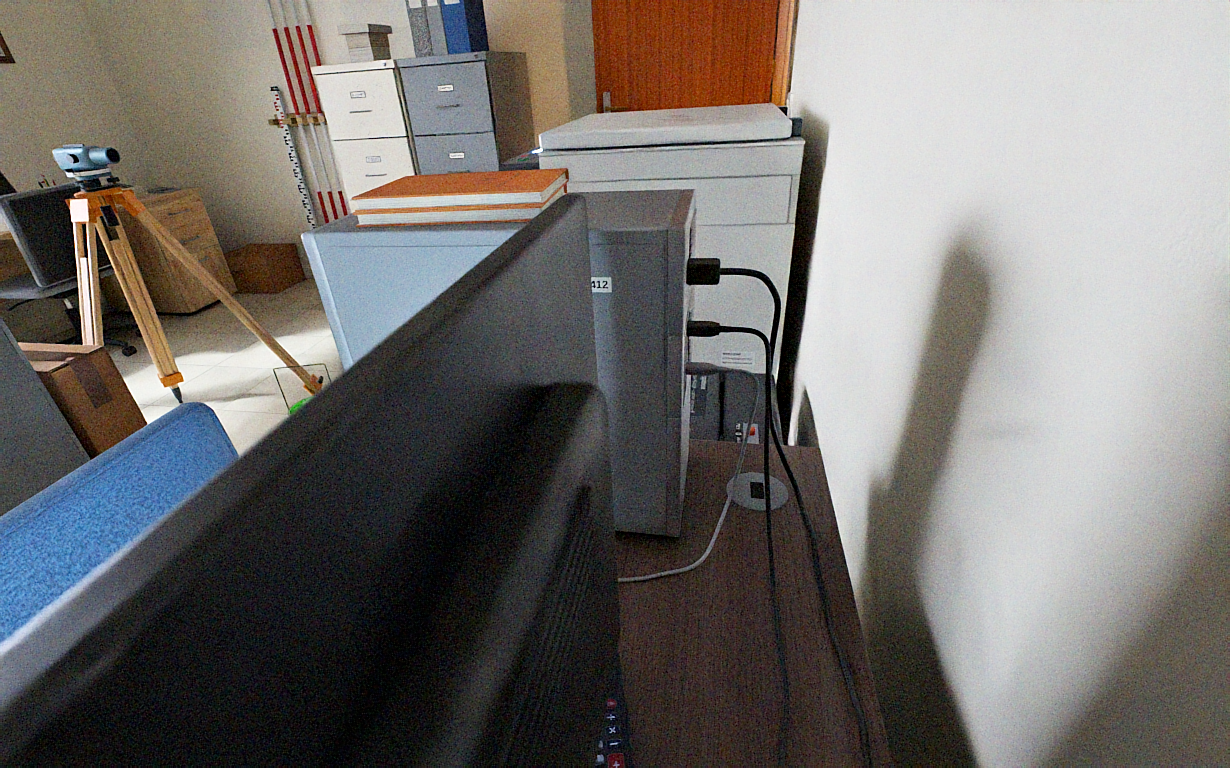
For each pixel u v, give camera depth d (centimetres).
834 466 102.0
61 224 278.2
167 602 8.0
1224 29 25.9
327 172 380.5
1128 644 29.8
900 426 67.5
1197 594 25.8
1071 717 34.0
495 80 277.8
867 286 85.7
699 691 49.6
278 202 399.7
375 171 306.2
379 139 296.9
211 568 8.6
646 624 55.9
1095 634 32.3
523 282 21.7
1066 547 35.3
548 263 24.7
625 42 294.1
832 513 67.6
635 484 62.0
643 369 54.5
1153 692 28.0
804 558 61.8
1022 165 42.9
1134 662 29.3
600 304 52.0
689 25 283.6
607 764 43.1
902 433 66.7
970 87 52.8
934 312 58.7
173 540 8.7
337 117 295.8
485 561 15.8
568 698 19.9
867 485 80.2
